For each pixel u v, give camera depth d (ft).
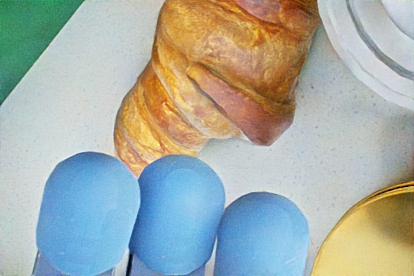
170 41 0.896
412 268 0.635
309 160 0.996
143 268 0.365
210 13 0.875
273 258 0.343
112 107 1.146
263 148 1.027
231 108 0.860
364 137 0.958
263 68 0.882
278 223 0.344
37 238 0.343
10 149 1.251
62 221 0.324
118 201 0.326
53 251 0.334
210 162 1.068
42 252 0.340
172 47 0.895
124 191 0.329
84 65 1.169
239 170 1.046
